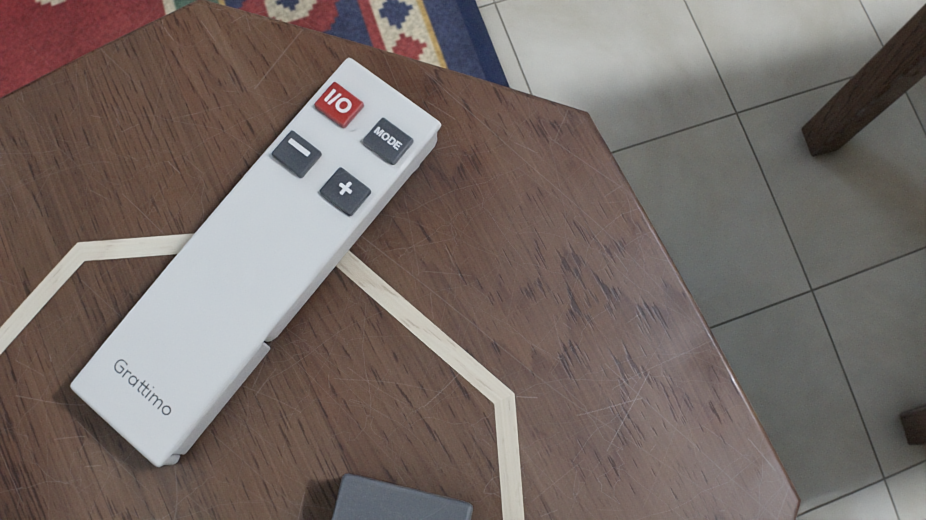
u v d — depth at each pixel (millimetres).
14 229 354
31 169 360
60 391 338
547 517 324
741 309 830
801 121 874
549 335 340
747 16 903
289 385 337
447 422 333
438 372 337
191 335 318
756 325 826
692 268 840
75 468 331
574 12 906
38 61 902
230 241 326
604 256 347
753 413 331
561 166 356
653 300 342
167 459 310
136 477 330
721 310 830
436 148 358
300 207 329
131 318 320
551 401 334
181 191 357
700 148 869
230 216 329
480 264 347
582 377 336
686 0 908
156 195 356
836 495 786
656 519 322
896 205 851
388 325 342
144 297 322
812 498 786
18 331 344
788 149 867
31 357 342
